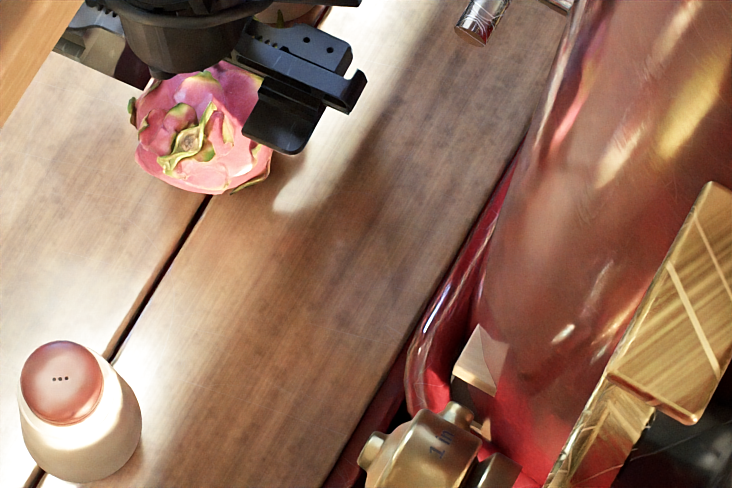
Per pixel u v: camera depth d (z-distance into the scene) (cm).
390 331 110.4
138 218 111.6
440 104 113.7
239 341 110.0
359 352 110.1
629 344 39.5
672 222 53.5
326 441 108.8
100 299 110.4
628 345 39.5
